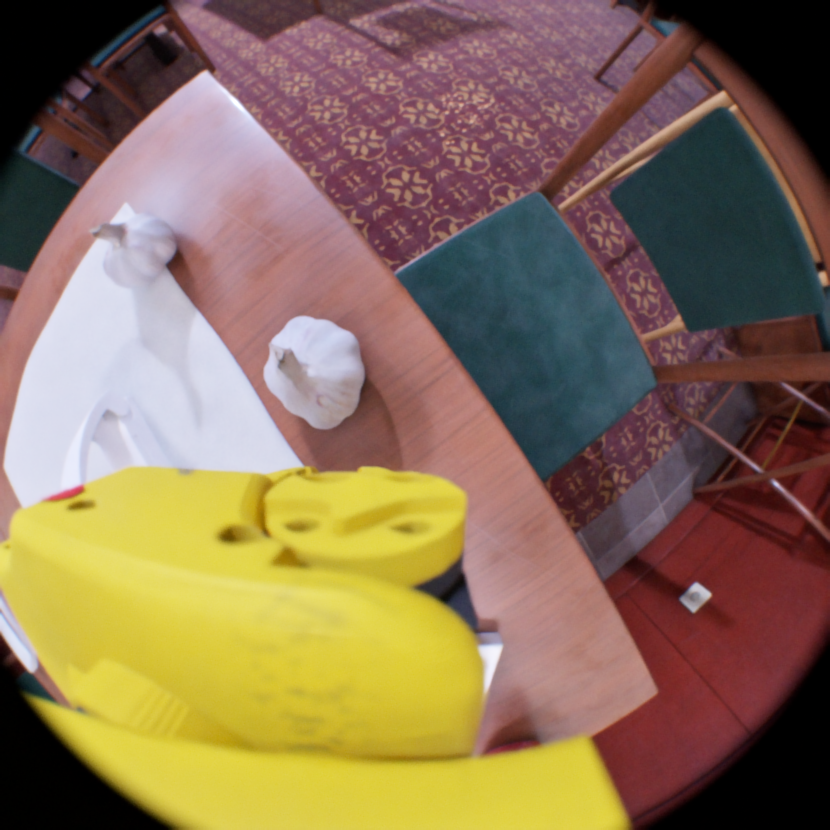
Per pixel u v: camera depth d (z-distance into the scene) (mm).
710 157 174
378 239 900
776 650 310
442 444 205
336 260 192
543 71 801
